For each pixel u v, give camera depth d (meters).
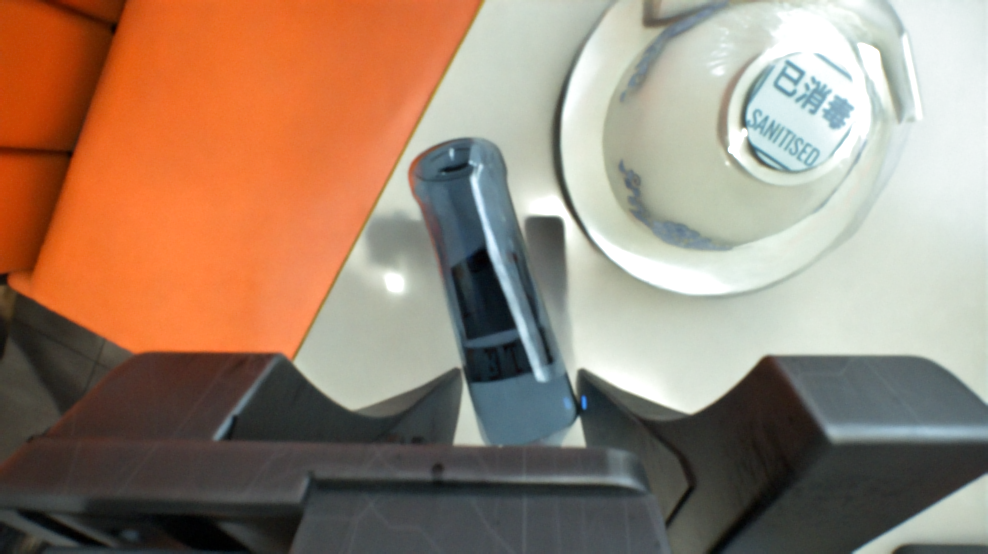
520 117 0.186
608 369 0.214
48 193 0.497
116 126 0.467
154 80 0.453
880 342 0.210
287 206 0.481
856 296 0.204
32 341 1.015
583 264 0.201
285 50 0.445
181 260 0.495
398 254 0.201
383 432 0.074
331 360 0.214
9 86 0.397
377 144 0.469
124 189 0.479
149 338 0.528
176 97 0.455
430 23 0.439
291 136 0.464
